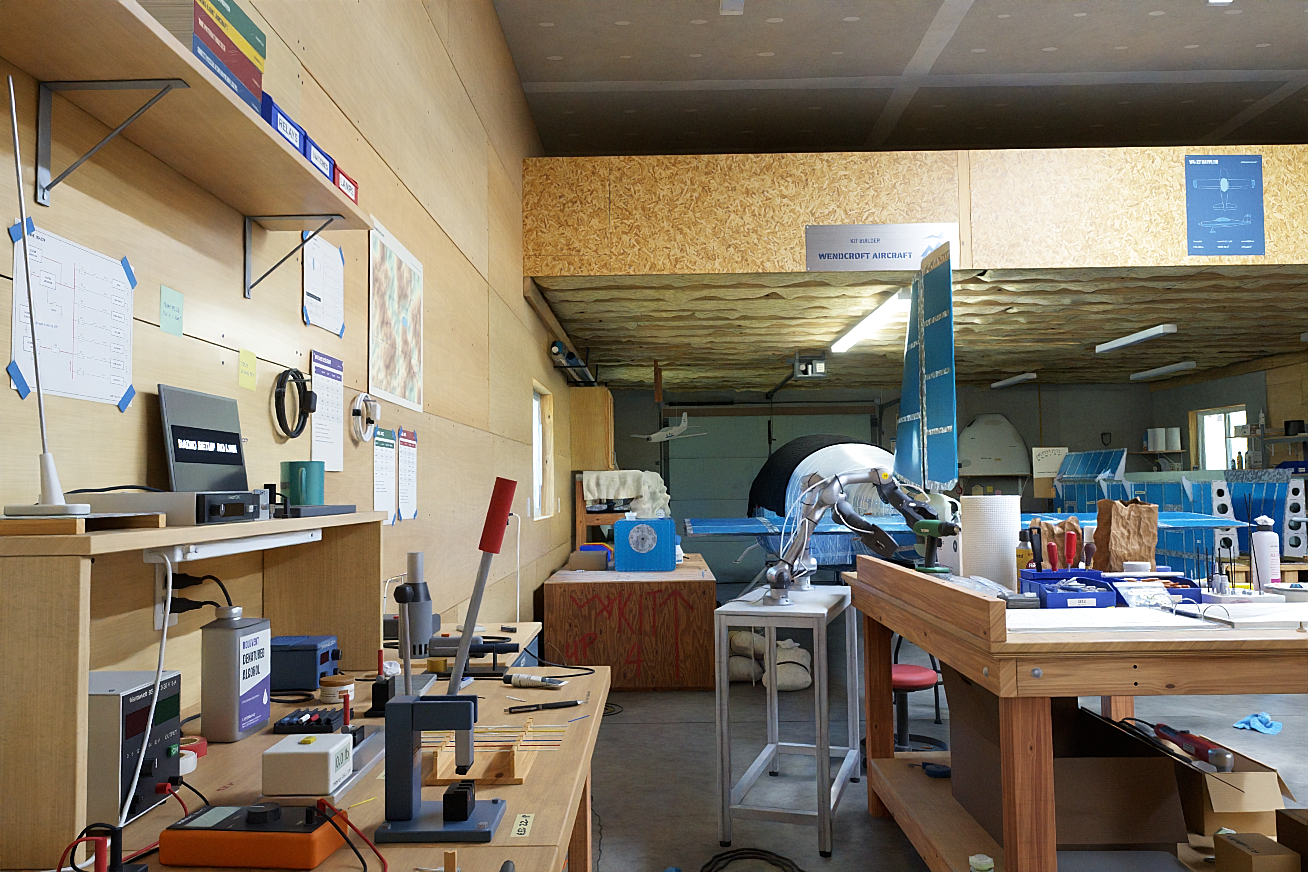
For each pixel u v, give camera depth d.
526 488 5.898
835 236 5.874
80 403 1.372
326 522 1.638
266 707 1.503
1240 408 11.072
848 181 5.894
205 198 1.761
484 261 4.590
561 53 5.529
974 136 6.949
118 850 0.856
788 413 12.878
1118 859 2.536
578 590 6.061
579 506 8.695
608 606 6.053
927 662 6.930
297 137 1.646
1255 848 2.395
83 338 1.381
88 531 1.078
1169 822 2.628
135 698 1.064
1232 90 6.193
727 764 3.446
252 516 1.353
